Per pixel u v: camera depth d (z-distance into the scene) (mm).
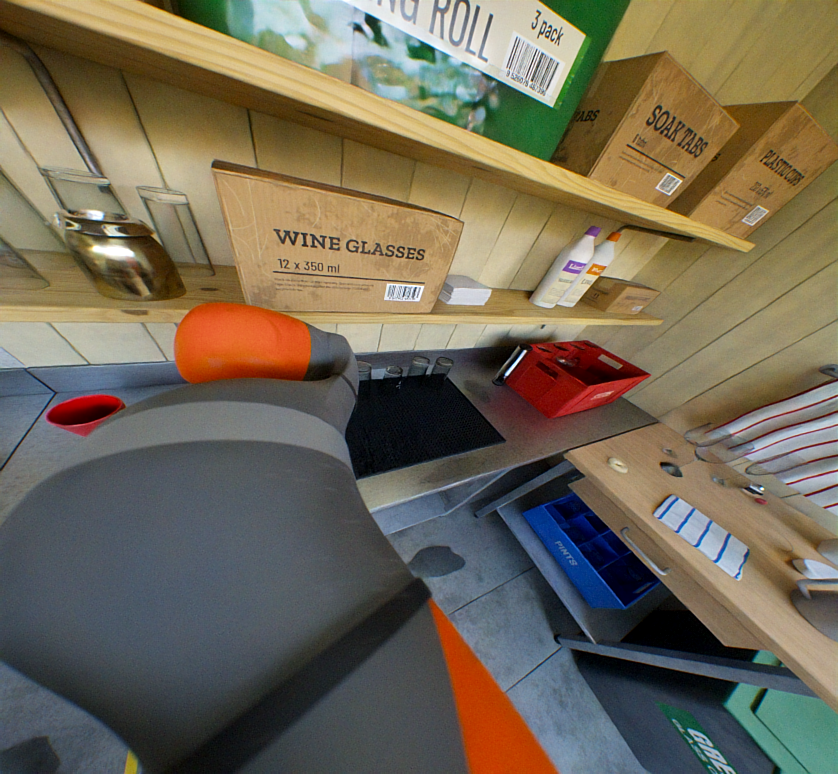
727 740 644
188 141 416
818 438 747
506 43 307
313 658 68
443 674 76
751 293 860
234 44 228
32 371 596
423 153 416
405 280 484
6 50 314
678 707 729
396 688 69
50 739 710
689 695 704
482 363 1223
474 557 1288
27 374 597
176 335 221
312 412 161
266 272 388
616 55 513
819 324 763
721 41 553
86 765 691
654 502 758
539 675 1000
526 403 1032
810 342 781
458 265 776
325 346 287
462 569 1236
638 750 868
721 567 633
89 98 357
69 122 359
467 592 1167
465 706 72
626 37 496
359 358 930
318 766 57
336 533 99
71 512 85
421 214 402
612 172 463
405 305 532
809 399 746
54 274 396
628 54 518
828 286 740
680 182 539
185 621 71
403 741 62
